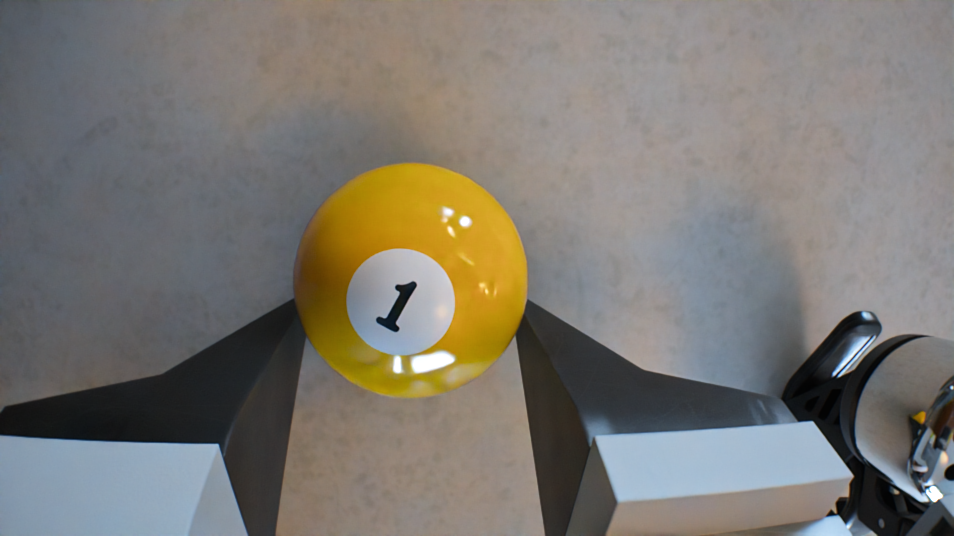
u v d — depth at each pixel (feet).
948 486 0.295
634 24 0.468
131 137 0.463
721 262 0.503
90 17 0.445
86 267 0.479
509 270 0.338
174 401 0.255
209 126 0.465
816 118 0.486
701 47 0.473
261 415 0.290
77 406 0.241
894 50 0.479
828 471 0.236
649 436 0.250
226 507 0.230
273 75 0.461
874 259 0.510
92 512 0.187
